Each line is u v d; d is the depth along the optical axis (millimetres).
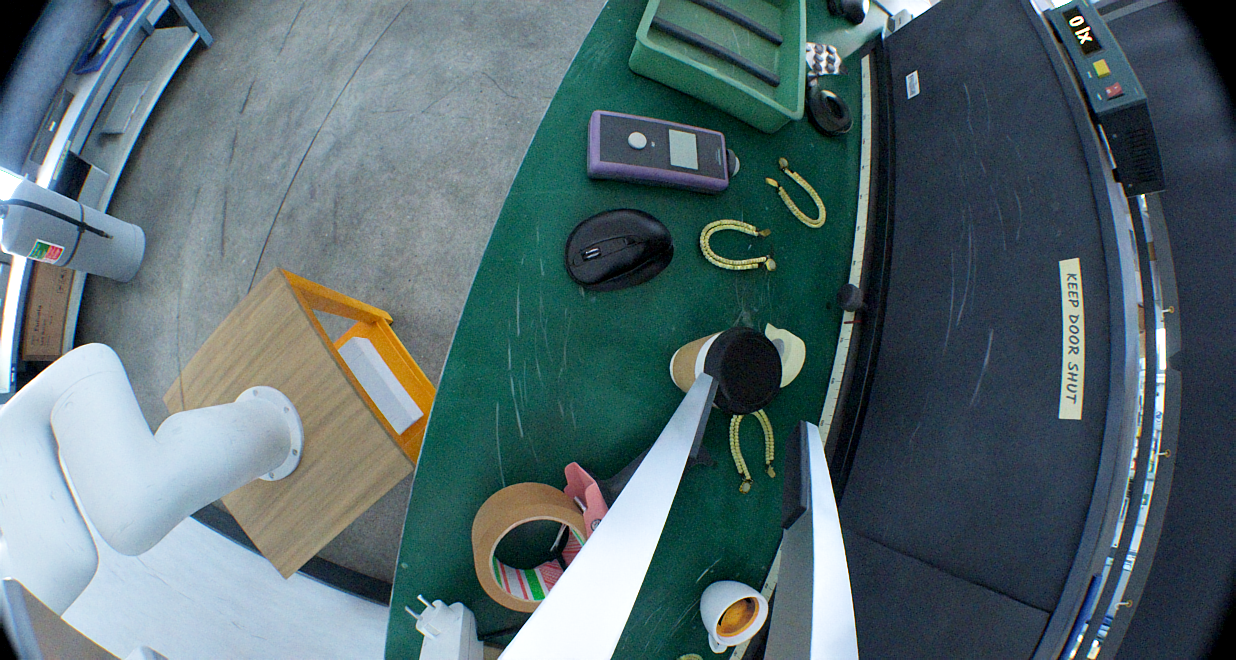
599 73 366
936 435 287
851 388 412
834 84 461
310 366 423
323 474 425
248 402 354
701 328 392
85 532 97
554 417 354
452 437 330
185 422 227
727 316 400
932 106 347
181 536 596
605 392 366
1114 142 157
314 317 456
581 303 361
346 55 915
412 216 1004
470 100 1039
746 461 406
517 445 345
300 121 887
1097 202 144
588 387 362
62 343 482
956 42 296
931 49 342
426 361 1018
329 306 585
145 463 154
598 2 1147
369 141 959
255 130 838
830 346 438
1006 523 194
